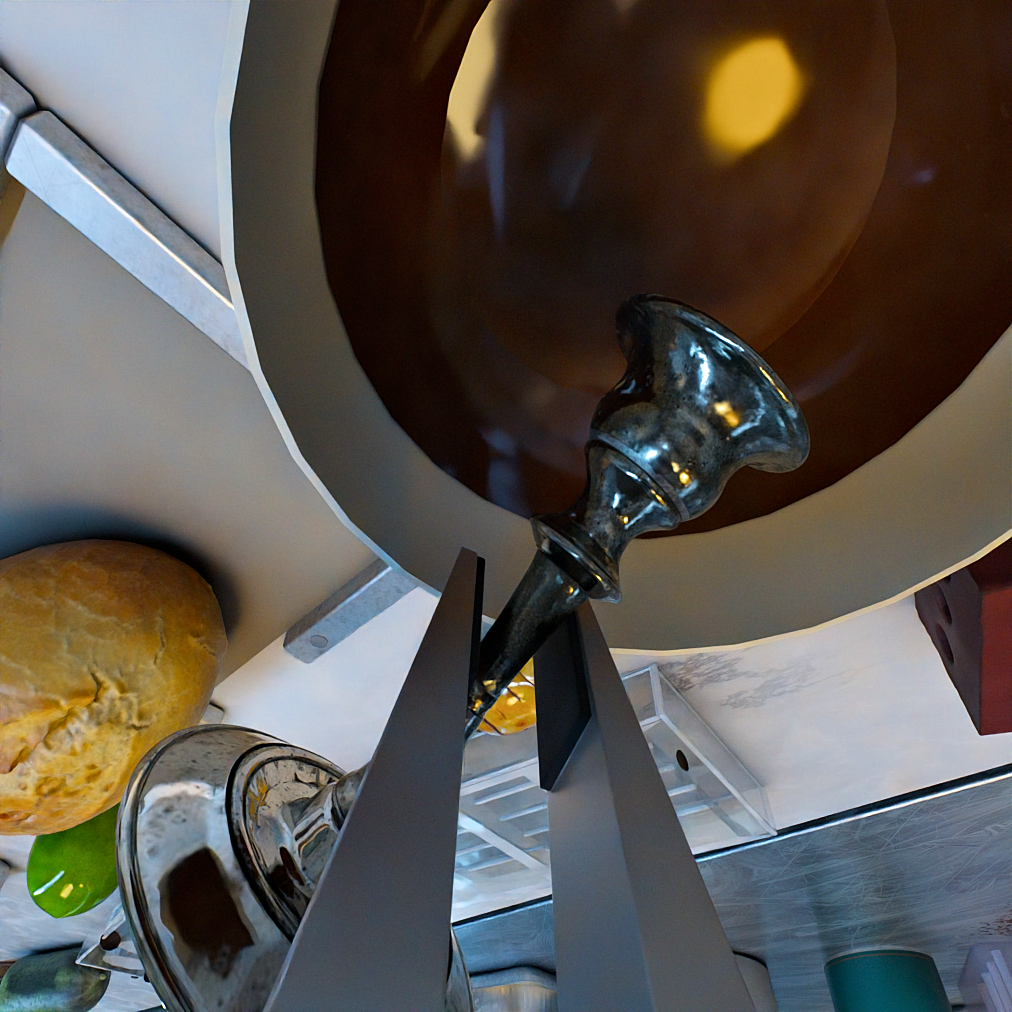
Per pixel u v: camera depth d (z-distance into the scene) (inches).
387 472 5.69
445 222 5.97
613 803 3.11
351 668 11.42
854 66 5.02
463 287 6.37
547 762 3.97
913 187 5.42
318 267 4.91
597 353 6.75
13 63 5.56
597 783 3.36
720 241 5.92
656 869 2.86
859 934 19.60
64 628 7.81
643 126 5.34
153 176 6.11
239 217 3.67
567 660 4.25
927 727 11.77
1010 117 4.67
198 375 7.45
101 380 7.57
